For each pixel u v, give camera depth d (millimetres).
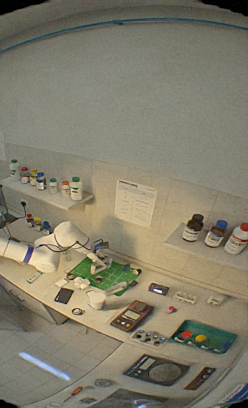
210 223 1054
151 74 755
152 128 922
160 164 1011
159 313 1137
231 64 565
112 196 1266
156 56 680
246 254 923
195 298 1187
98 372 739
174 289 1305
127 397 549
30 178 1350
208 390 529
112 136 1043
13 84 1120
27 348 1420
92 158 1181
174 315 1122
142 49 677
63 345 1530
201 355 839
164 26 528
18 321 1596
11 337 1502
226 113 726
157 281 1364
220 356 811
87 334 1682
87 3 349
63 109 1076
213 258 904
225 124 757
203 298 1234
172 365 748
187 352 870
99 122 1028
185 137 876
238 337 927
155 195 1119
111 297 1235
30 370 1161
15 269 1357
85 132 1102
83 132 1108
